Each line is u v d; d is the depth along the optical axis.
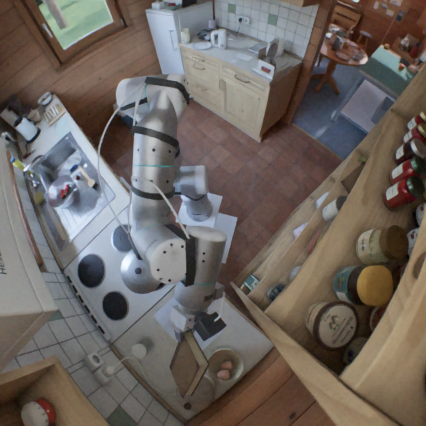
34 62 1.215
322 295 0.343
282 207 1.904
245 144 2.219
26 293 0.169
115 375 0.591
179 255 0.366
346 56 1.841
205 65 1.759
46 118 1.377
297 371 0.129
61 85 1.596
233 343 0.738
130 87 0.414
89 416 0.219
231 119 2.180
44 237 0.945
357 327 0.246
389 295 0.236
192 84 2.199
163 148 0.415
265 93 1.514
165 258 0.350
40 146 1.284
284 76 1.469
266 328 0.268
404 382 0.066
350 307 0.263
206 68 1.786
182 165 2.156
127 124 2.349
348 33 2.642
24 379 0.192
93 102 2.048
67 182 1.066
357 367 0.086
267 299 0.600
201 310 0.442
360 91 2.261
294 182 2.000
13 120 1.227
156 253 0.343
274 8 1.256
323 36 1.222
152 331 0.773
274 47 1.335
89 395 0.415
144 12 1.643
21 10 0.798
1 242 0.181
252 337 0.743
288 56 1.529
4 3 0.659
